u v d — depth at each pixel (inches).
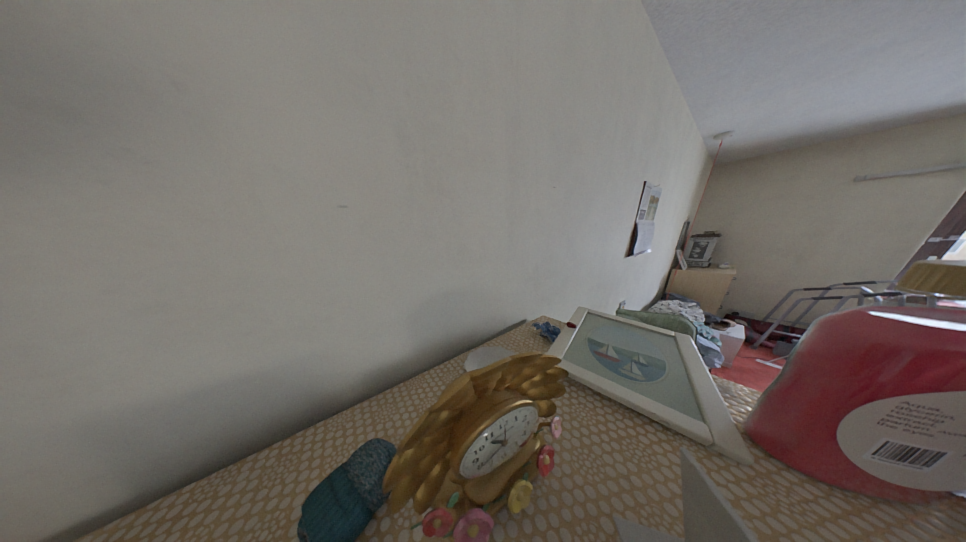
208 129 6.37
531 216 17.33
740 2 19.49
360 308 10.64
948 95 37.18
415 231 11.38
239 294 7.75
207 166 6.54
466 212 13.14
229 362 8.08
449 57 10.09
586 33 15.59
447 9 9.50
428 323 13.61
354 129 8.56
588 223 24.30
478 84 11.38
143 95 5.59
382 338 11.85
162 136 5.92
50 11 4.66
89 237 5.65
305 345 9.55
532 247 18.60
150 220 6.16
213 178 6.67
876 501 6.27
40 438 5.99
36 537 6.40
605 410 9.90
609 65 18.51
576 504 6.57
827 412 6.28
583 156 19.83
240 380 8.44
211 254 7.07
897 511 6.04
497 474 6.66
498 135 13.10
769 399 7.61
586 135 19.20
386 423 9.82
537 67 13.58
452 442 5.84
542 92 14.43
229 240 7.24
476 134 12.12
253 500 7.11
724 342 57.27
